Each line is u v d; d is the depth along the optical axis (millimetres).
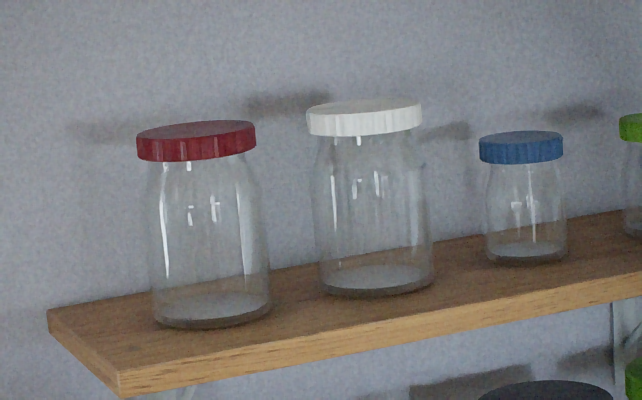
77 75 1182
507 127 1312
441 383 1339
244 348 1050
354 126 1111
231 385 1274
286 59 1235
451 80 1286
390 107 1123
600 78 1334
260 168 1246
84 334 1122
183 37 1204
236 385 1276
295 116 1247
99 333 1120
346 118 1110
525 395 1267
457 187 1307
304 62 1241
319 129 1129
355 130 1111
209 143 1070
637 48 1340
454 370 1340
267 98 1236
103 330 1127
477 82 1295
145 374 1030
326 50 1245
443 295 1130
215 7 1208
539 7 1301
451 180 1304
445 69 1283
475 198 1315
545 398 1254
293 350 1062
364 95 1263
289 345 1060
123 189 1212
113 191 1210
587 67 1327
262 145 1243
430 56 1276
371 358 1312
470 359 1344
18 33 1161
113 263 1221
